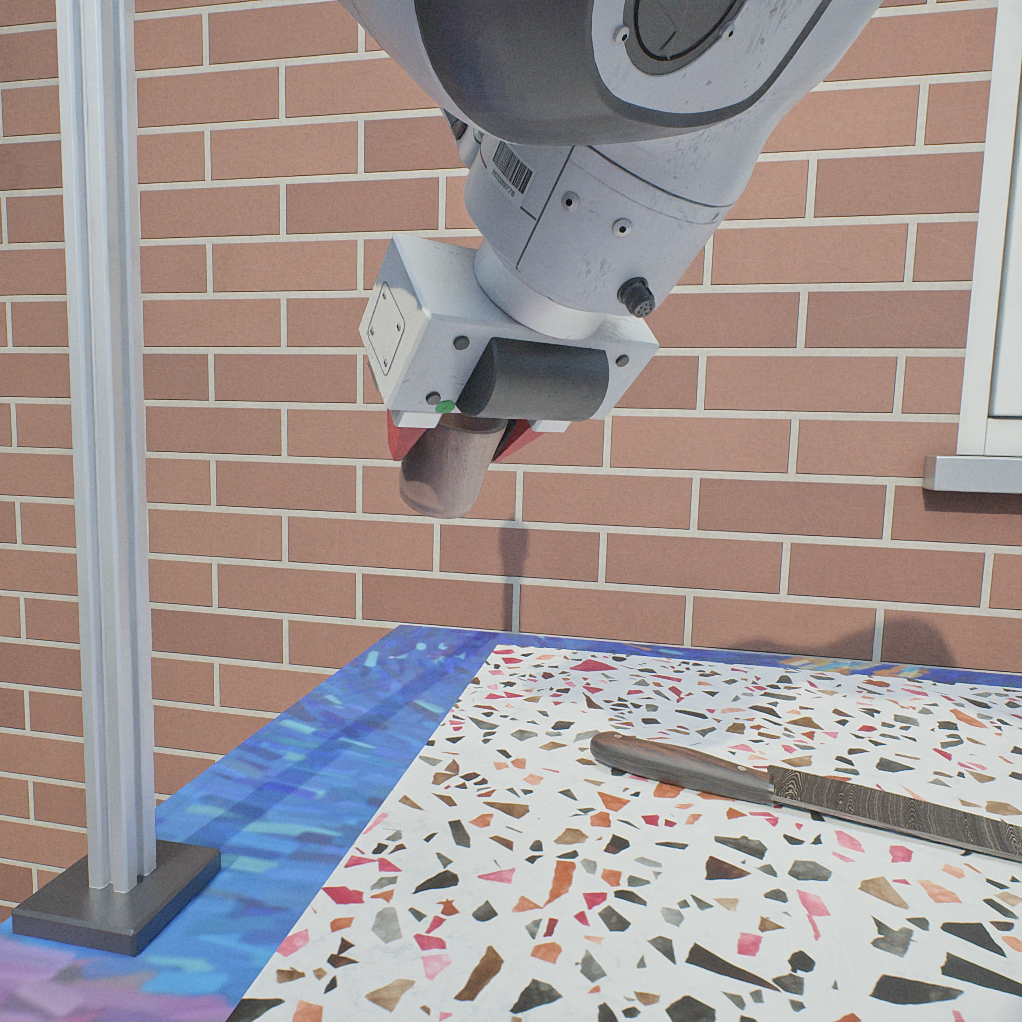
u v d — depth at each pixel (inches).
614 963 11.14
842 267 28.40
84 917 11.28
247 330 33.80
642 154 7.93
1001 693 23.95
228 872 13.27
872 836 14.96
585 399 11.37
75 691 37.80
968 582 28.62
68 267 10.95
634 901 12.64
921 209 27.65
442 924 11.92
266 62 32.32
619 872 13.48
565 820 15.26
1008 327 28.42
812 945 11.65
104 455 11.15
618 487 31.03
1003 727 21.02
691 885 13.14
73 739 38.13
